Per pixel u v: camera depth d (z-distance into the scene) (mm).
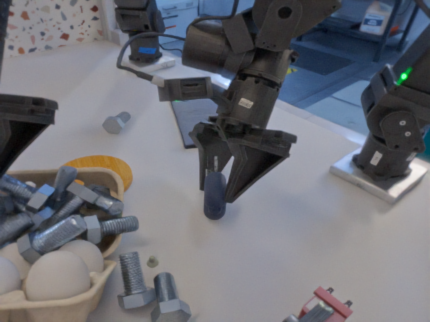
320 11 322
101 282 264
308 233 391
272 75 376
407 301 327
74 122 571
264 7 329
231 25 347
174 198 432
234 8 318
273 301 323
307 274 348
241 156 346
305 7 322
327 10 321
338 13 3376
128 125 568
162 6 2864
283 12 339
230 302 322
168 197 433
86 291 252
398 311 319
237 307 318
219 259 360
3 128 281
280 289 334
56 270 240
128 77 720
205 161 427
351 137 561
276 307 319
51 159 489
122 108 613
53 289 235
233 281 339
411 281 345
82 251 292
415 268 357
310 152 519
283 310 317
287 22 329
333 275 348
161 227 393
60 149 509
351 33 2853
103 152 506
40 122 306
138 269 307
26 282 245
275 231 393
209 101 625
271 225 400
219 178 392
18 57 793
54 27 816
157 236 382
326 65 2763
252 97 373
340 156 513
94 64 771
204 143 427
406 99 364
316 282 341
